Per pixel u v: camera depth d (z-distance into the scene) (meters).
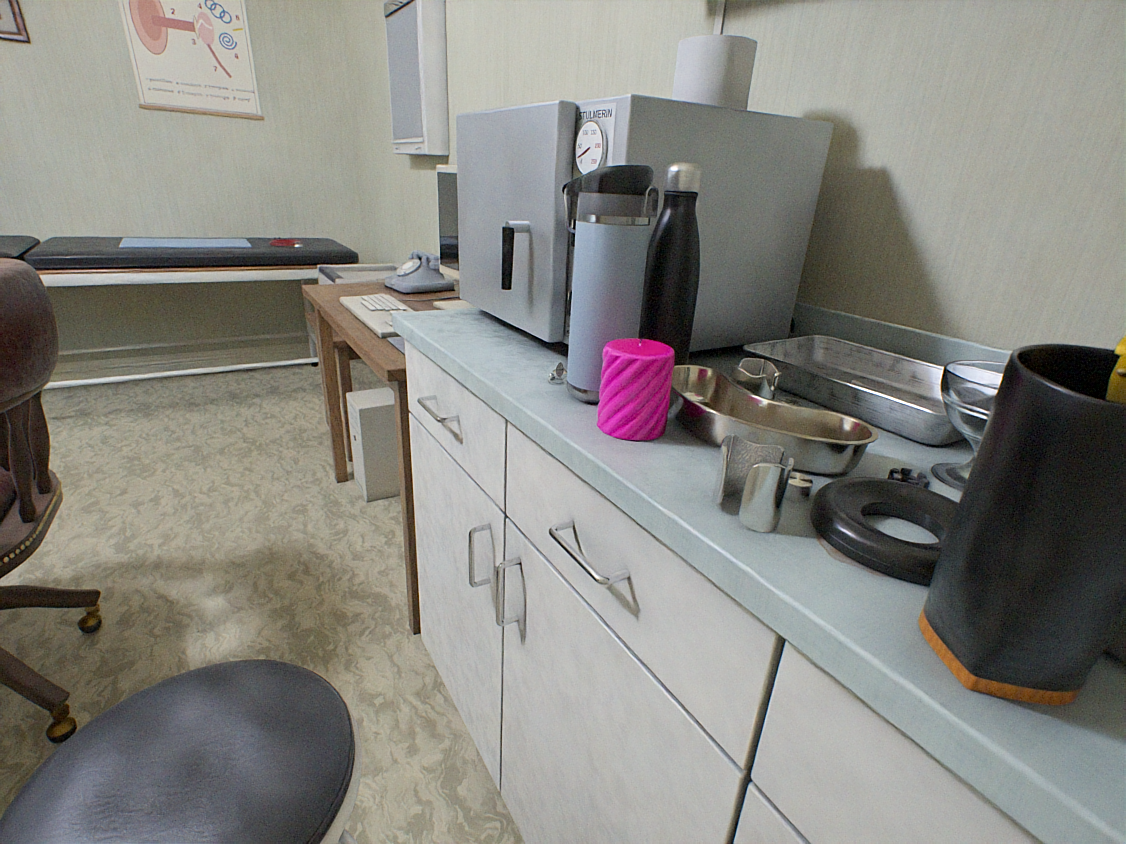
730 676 0.466
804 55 0.929
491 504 0.846
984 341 0.781
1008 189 0.733
